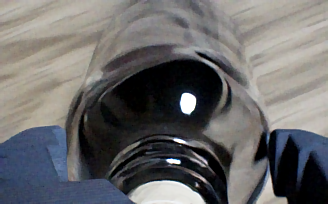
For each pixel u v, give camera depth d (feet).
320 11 0.655
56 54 0.673
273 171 0.426
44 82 0.681
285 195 0.427
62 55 0.673
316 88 0.676
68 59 0.674
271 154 0.435
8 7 0.661
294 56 0.668
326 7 0.654
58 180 0.340
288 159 0.415
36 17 0.663
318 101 0.680
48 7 0.660
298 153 0.385
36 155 0.371
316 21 0.658
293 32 0.661
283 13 0.656
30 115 0.691
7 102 0.688
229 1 0.654
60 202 0.211
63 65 0.676
